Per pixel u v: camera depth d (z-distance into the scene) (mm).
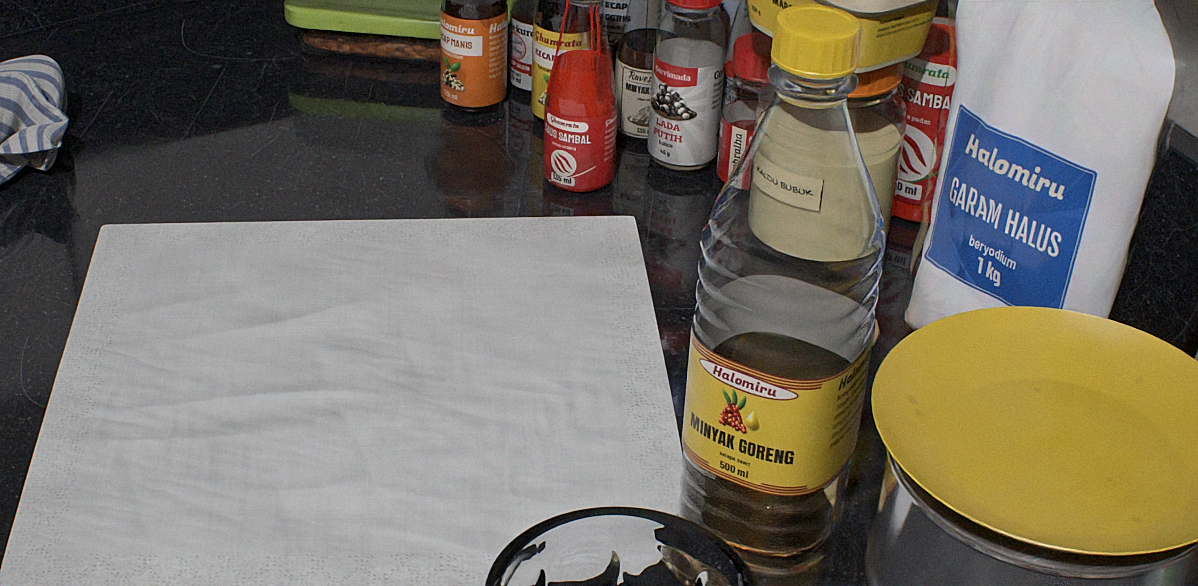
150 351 855
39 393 822
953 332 653
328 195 998
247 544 735
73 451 783
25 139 977
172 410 814
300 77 1132
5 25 1172
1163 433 622
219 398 824
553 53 1046
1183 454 610
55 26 1192
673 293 922
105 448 786
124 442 791
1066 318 662
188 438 796
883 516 621
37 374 835
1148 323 895
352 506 760
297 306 895
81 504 750
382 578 721
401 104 1102
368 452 793
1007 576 566
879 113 1034
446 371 851
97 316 880
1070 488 593
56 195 988
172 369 843
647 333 887
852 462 803
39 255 931
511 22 1099
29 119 1003
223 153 1038
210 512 751
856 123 960
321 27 1134
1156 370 642
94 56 1153
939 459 605
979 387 644
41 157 1004
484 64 1071
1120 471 602
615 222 982
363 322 885
